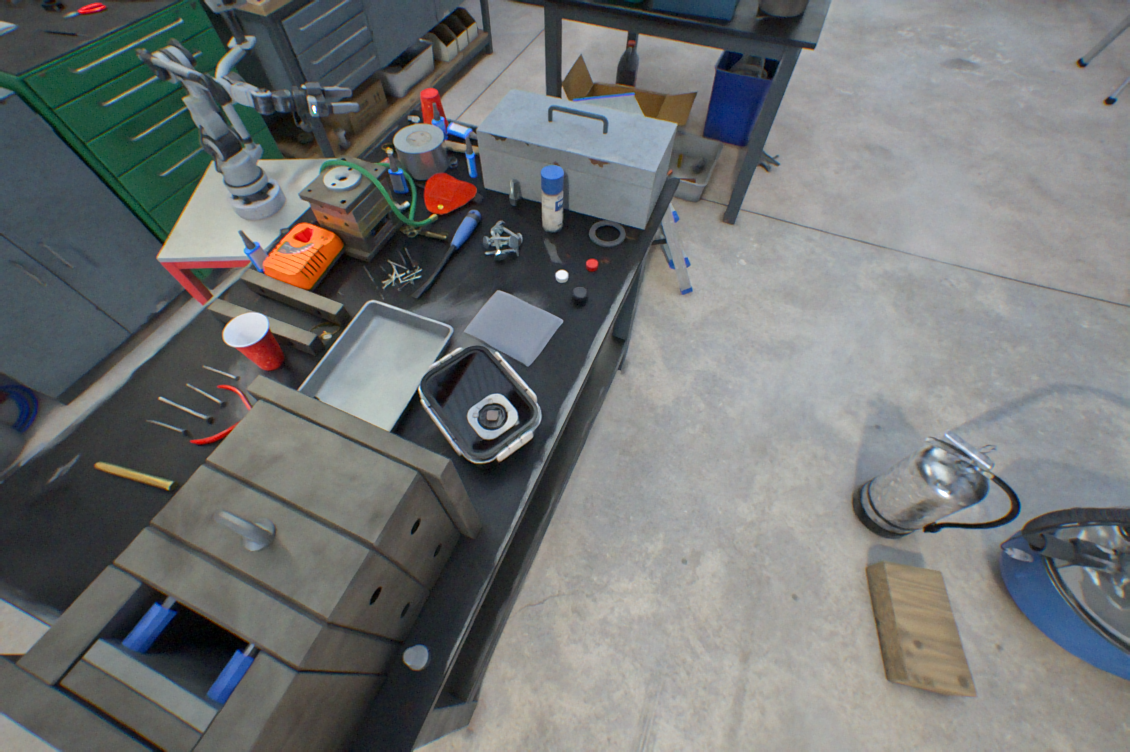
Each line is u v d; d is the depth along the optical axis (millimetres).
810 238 2460
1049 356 2069
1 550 827
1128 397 1964
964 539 1668
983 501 1738
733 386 1994
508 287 1134
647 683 1445
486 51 3490
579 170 1170
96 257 1861
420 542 663
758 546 1654
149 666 489
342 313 1063
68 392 1949
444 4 2856
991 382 2001
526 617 1540
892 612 1458
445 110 3110
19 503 869
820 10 1896
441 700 1083
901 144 2882
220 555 536
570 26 3730
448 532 762
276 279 1098
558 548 1653
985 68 3317
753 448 1847
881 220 2530
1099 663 1380
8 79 1533
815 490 1758
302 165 1623
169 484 866
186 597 514
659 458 1827
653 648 1493
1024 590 1457
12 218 1629
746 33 1817
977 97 3133
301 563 530
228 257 1396
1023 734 1397
